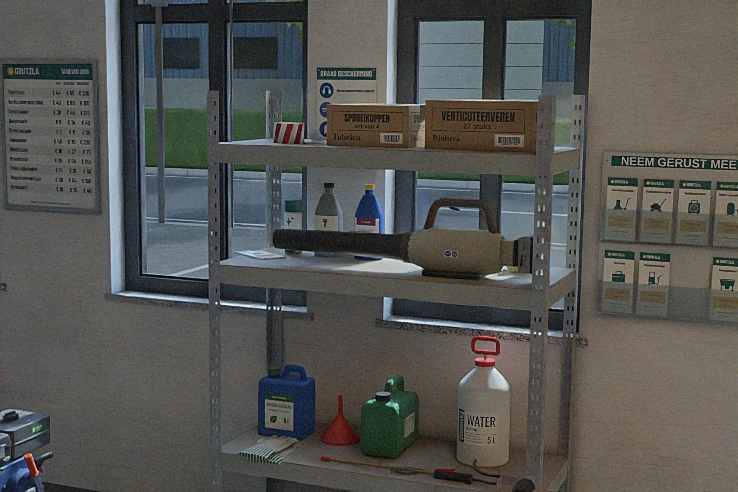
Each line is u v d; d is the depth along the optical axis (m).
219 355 3.994
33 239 4.844
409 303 4.327
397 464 3.941
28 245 4.858
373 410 3.978
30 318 4.905
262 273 3.890
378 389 4.313
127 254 4.790
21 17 4.720
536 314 3.533
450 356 4.183
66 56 4.660
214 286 3.966
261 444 4.061
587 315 3.967
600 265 3.914
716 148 3.730
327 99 4.235
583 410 4.016
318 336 4.381
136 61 4.667
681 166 3.768
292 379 4.215
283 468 3.958
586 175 3.905
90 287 4.763
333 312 4.343
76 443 4.897
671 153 3.787
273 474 3.977
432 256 3.709
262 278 3.893
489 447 3.904
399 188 4.282
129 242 4.778
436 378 4.216
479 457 3.911
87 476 4.897
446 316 4.276
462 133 3.639
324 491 4.459
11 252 4.898
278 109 4.313
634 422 3.952
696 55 3.716
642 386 3.925
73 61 4.635
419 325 4.208
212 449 4.056
